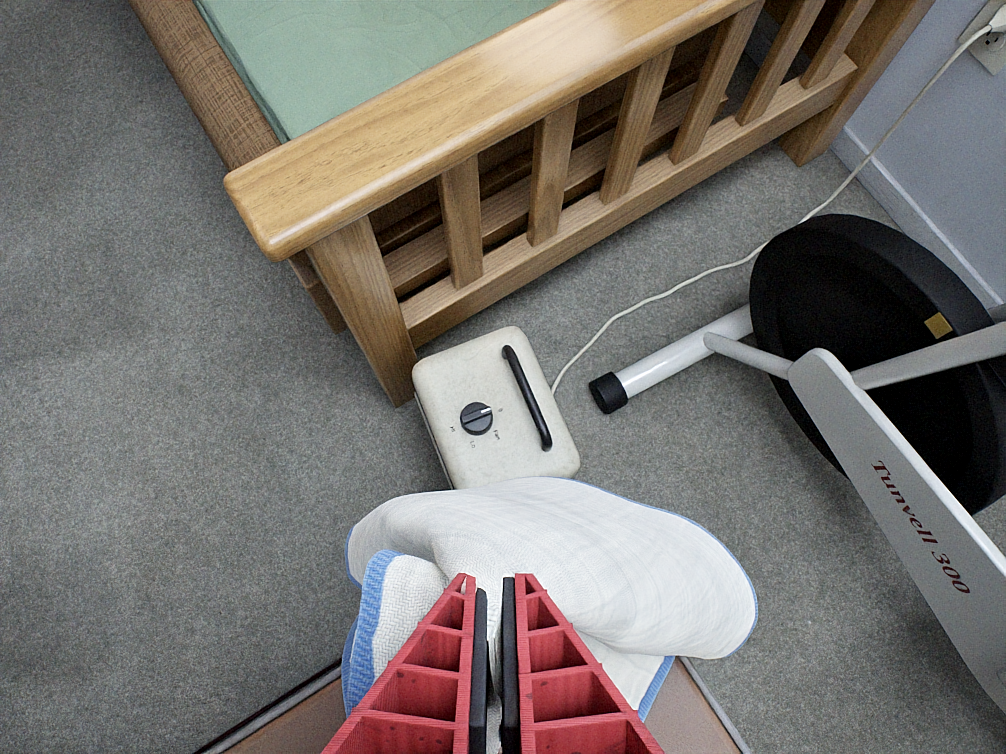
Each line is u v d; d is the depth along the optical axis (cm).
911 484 75.7
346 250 63.1
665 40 60.6
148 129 126.5
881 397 82.2
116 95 128.6
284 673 101.0
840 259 78.8
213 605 103.7
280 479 108.8
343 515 107.2
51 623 103.1
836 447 86.2
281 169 56.4
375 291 73.1
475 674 9.9
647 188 95.2
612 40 59.6
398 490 108.2
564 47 59.5
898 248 70.7
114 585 104.6
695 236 119.6
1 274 118.8
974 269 111.6
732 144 98.2
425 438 110.4
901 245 70.8
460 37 79.4
